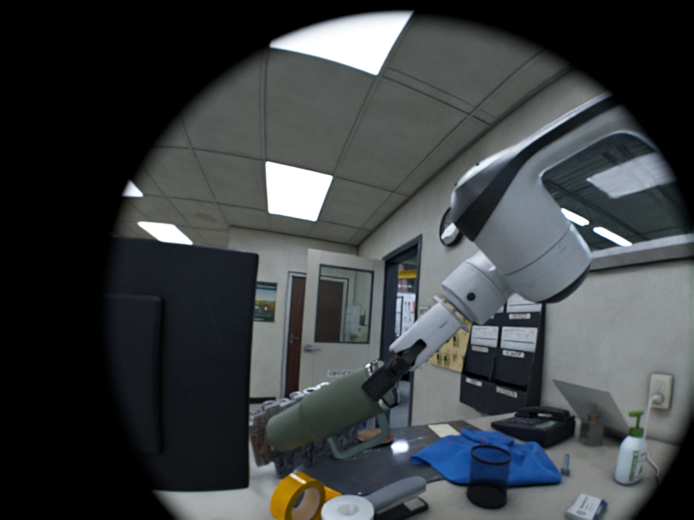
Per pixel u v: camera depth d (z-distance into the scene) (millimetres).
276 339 3991
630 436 547
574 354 1088
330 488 511
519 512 460
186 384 299
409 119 1623
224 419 319
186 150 1874
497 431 880
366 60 1179
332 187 2584
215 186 2537
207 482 305
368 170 2259
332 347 3002
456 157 1990
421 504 471
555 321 1184
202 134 1704
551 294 281
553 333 1190
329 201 2901
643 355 842
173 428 289
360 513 347
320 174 2329
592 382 1006
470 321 383
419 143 1864
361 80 1322
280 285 4019
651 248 812
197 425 303
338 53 1130
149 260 279
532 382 1194
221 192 2676
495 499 499
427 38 1040
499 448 541
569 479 572
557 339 1169
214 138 1772
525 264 273
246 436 331
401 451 704
